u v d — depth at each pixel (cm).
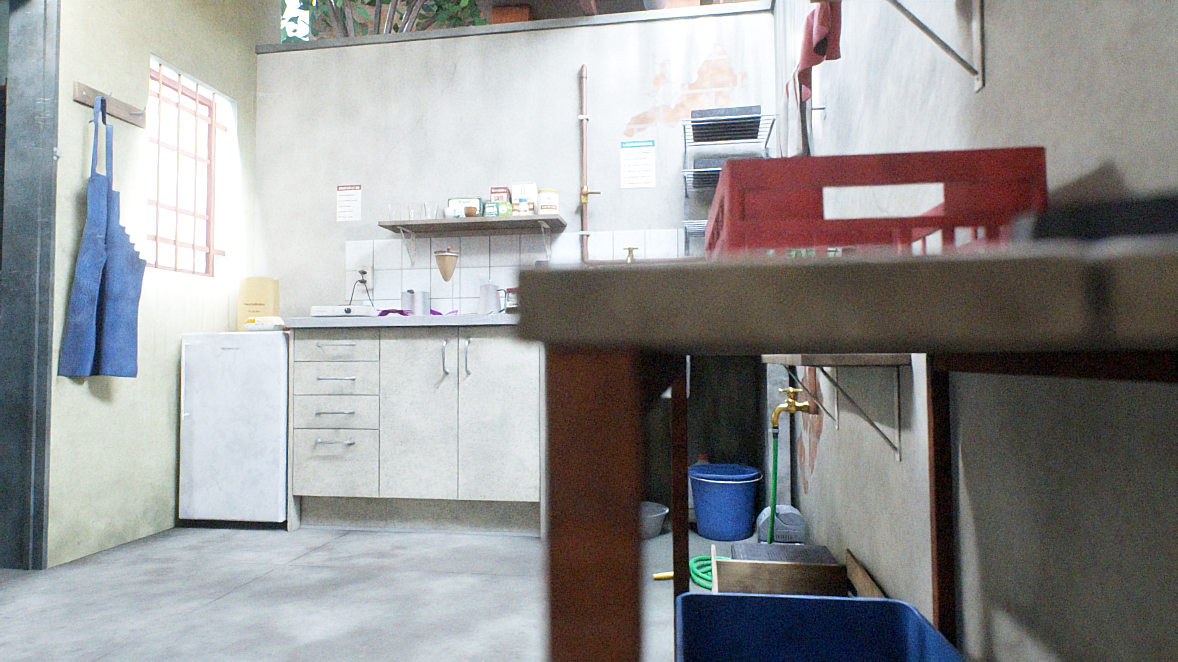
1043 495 74.4
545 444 17.7
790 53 260.9
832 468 190.6
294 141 348.9
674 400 106.1
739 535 265.2
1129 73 58.8
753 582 162.9
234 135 337.8
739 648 101.5
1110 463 62.2
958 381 98.1
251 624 184.9
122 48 270.5
